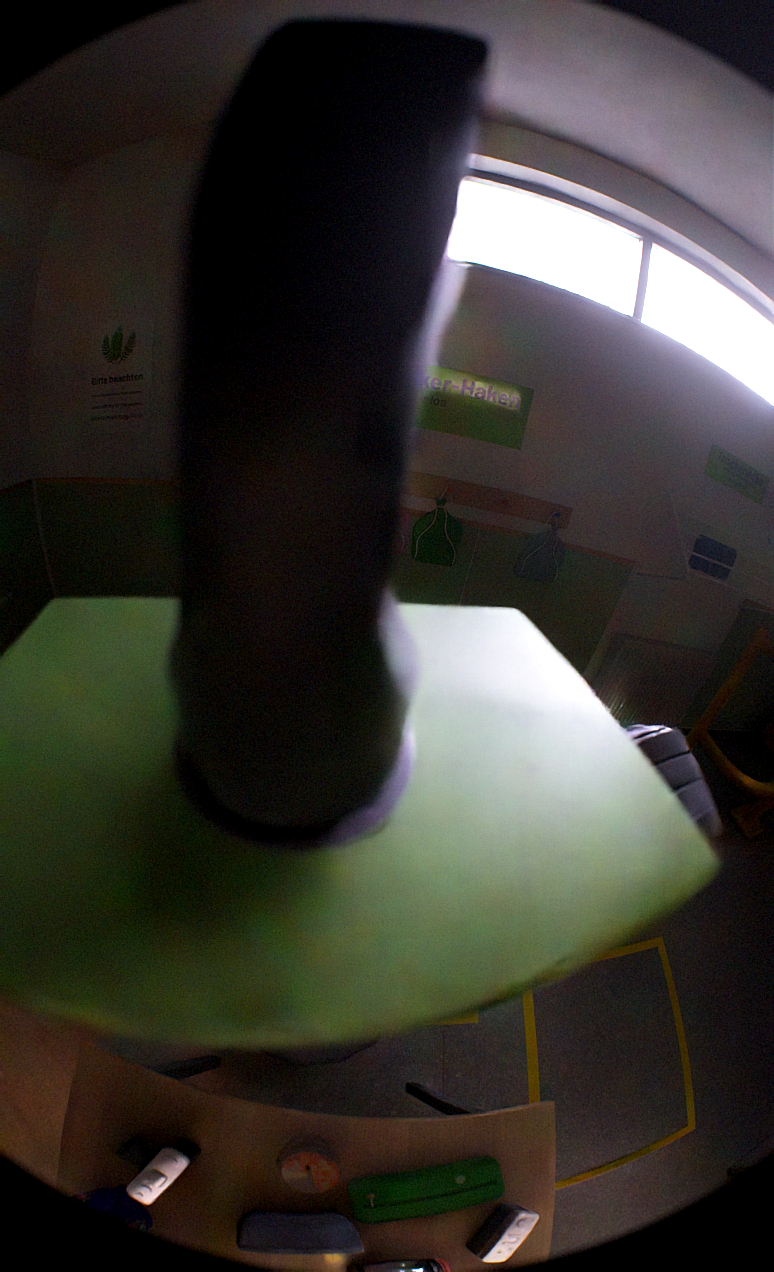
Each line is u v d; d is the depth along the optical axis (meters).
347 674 0.067
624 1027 0.704
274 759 0.074
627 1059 0.580
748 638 1.768
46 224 0.683
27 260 0.740
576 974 0.935
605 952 0.076
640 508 1.471
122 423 1.367
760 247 0.608
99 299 1.032
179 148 0.626
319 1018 0.053
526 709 0.154
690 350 1.044
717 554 1.344
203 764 0.084
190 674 0.067
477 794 0.114
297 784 0.080
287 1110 0.219
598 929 0.074
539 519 1.527
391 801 0.106
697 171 0.411
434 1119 0.222
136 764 0.099
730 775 1.409
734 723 2.154
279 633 0.058
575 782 0.121
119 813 0.083
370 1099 0.544
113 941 0.054
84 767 0.091
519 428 1.353
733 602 1.661
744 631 1.745
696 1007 0.685
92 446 1.418
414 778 0.116
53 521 1.615
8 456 1.248
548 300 1.068
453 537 1.556
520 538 1.592
